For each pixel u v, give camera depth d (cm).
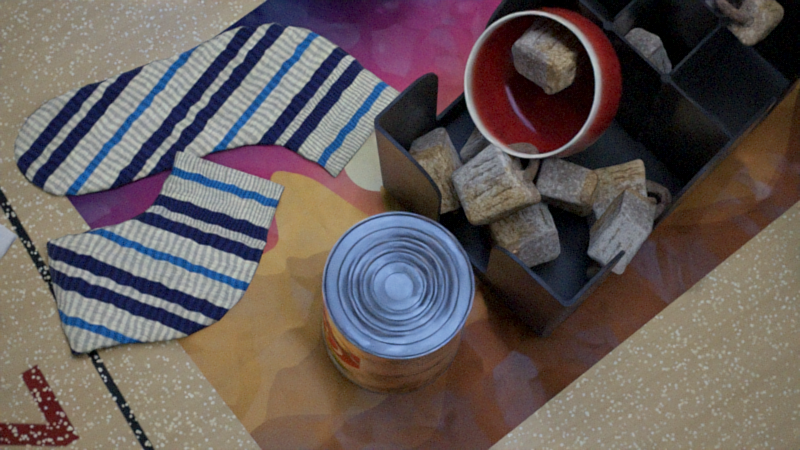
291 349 104.9
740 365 105.9
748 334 106.5
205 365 104.4
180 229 106.2
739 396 105.4
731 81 110.8
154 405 103.7
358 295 97.1
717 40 103.4
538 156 99.5
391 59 110.7
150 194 107.4
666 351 105.9
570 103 103.3
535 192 101.2
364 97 109.3
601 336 106.0
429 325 96.7
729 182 109.2
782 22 107.1
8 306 105.1
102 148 107.6
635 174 106.2
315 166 108.4
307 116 108.8
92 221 106.7
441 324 96.8
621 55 102.5
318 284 106.2
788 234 108.5
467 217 101.6
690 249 107.9
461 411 104.3
